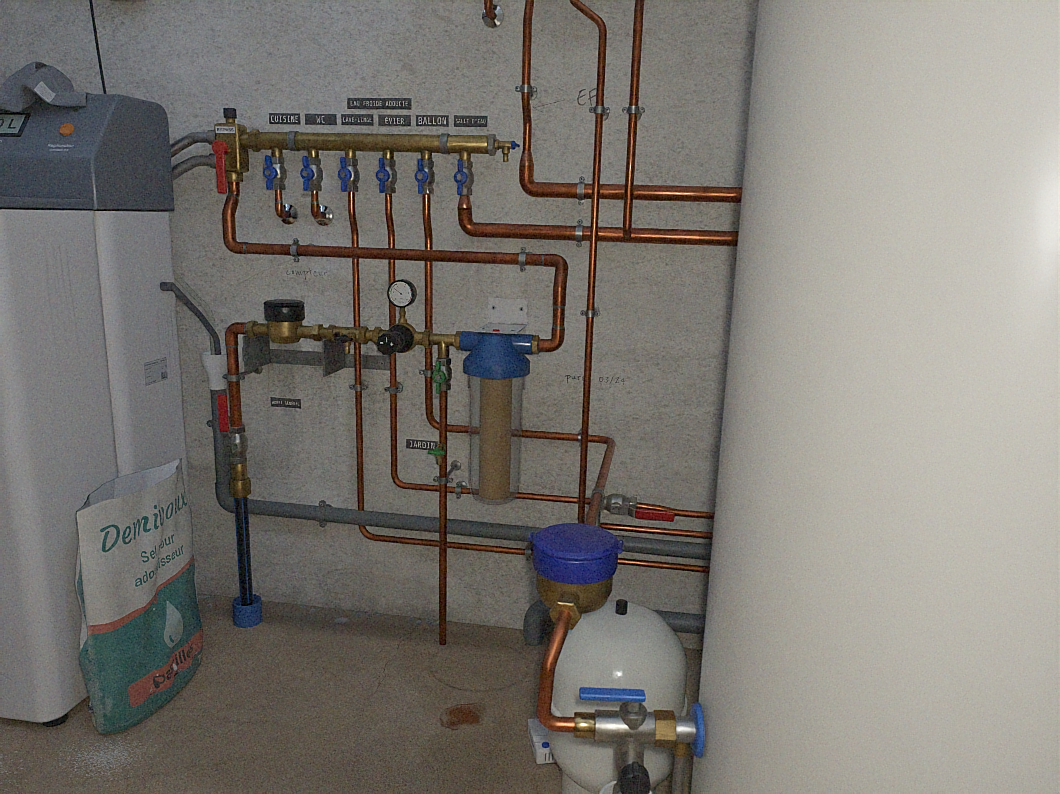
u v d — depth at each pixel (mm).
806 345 633
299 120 1558
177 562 1451
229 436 1587
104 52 1594
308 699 1456
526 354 1590
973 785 582
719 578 794
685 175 1467
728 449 773
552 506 1653
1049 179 493
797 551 659
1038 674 548
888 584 595
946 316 540
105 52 1593
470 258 1488
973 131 513
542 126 1489
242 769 1270
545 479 1642
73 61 1608
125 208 1423
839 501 618
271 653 1603
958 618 567
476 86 1492
